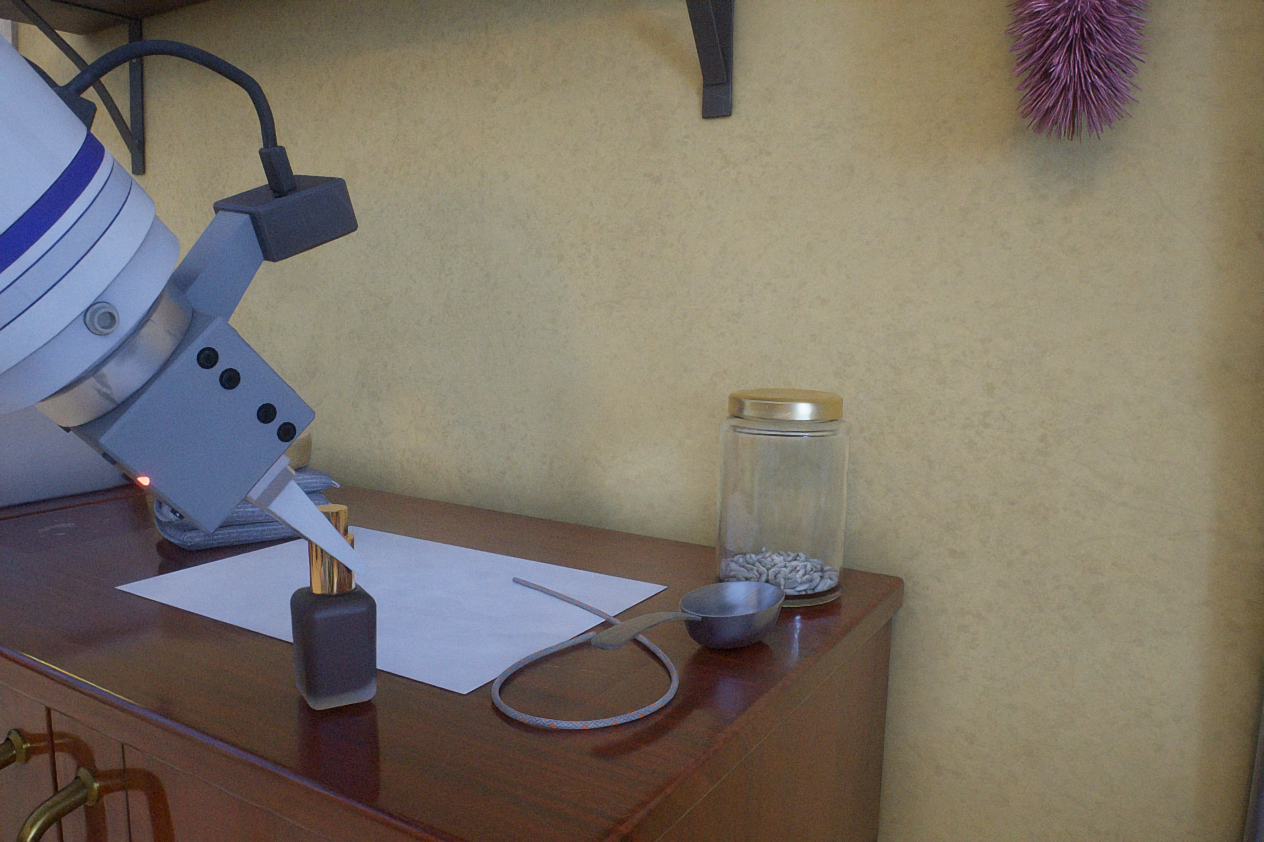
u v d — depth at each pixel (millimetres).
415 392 928
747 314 740
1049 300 626
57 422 349
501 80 838
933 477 678
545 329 840
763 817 501
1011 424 646
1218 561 588
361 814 365
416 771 392
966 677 679
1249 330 567
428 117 886
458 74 863
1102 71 537
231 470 368
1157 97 580
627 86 774
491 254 863
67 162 302
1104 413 615
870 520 705
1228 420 578
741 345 745
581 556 721
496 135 847
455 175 876
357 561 445
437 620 572
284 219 380
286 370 1024
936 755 696
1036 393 636
